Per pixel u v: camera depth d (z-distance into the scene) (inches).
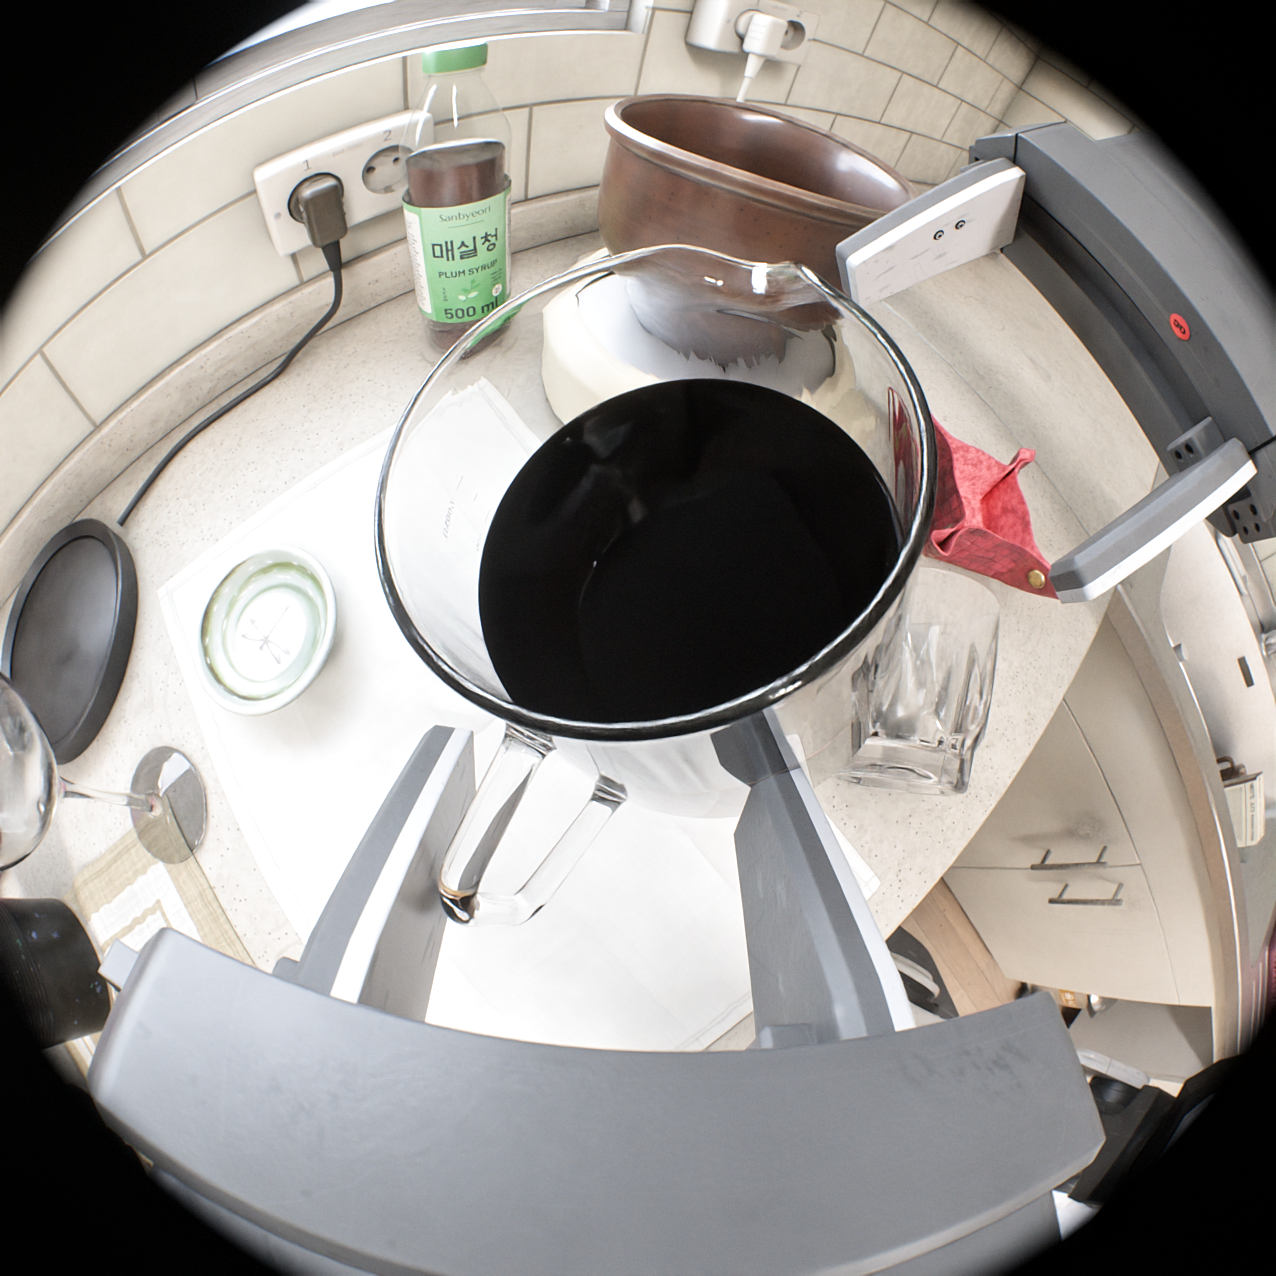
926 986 18.56
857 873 10.48
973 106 14.95
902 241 3.44
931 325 17.74
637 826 10.18
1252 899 15.64
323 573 9.71
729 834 10.39
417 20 5.65
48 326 4.77
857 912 2.48
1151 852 18.80
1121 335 3.12
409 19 5.47
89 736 7.98
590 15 7.42
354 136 7.01
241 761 9.11
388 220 11.09
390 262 12.24
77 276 4.59
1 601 7.92
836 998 2.01
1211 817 13.52
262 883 8.46
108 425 8.79
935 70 11.80
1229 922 12.34
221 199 6.60
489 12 6.78
